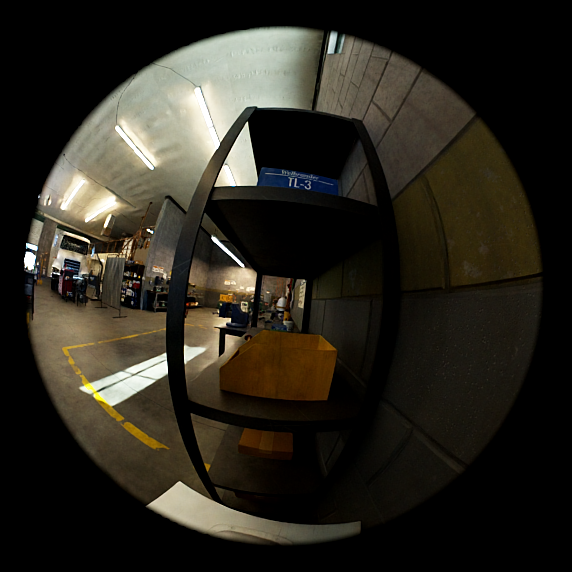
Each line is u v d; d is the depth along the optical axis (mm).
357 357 344
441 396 90
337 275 590
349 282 467
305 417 219
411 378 157
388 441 133
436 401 94
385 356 216
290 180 316
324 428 207
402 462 76
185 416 197
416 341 170
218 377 327
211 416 205
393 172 220
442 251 136
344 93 329
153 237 4832
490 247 55
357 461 167
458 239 104
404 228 216
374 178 248
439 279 140
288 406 253
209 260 10518
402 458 82
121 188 3345
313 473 270
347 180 497
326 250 528
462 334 91
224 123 2051
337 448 269
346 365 400
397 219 235
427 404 106
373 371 213
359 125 274
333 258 609
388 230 236
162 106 982
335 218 313
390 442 128
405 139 147
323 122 325
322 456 327
